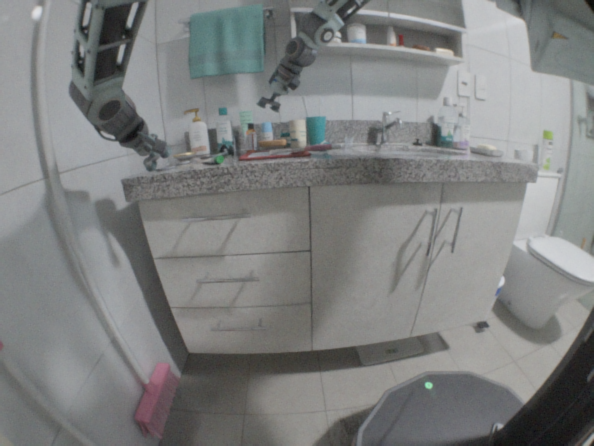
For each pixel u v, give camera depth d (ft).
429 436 1.396
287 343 2.504
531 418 0.796
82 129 1.551
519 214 2.011
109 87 0.868
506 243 2.139
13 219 0.943
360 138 3.146
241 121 2.876
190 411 2.461
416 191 1.897
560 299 2.338
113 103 0.952
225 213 1.924
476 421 1.380
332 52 2.661
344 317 2.383
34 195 1.116
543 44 0.423
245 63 2.549
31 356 0.911
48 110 1.160
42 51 0.860
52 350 1.104
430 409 1.621
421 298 2.344
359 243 2.062
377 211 1.956
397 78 2.888
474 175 1.776
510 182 1.803
